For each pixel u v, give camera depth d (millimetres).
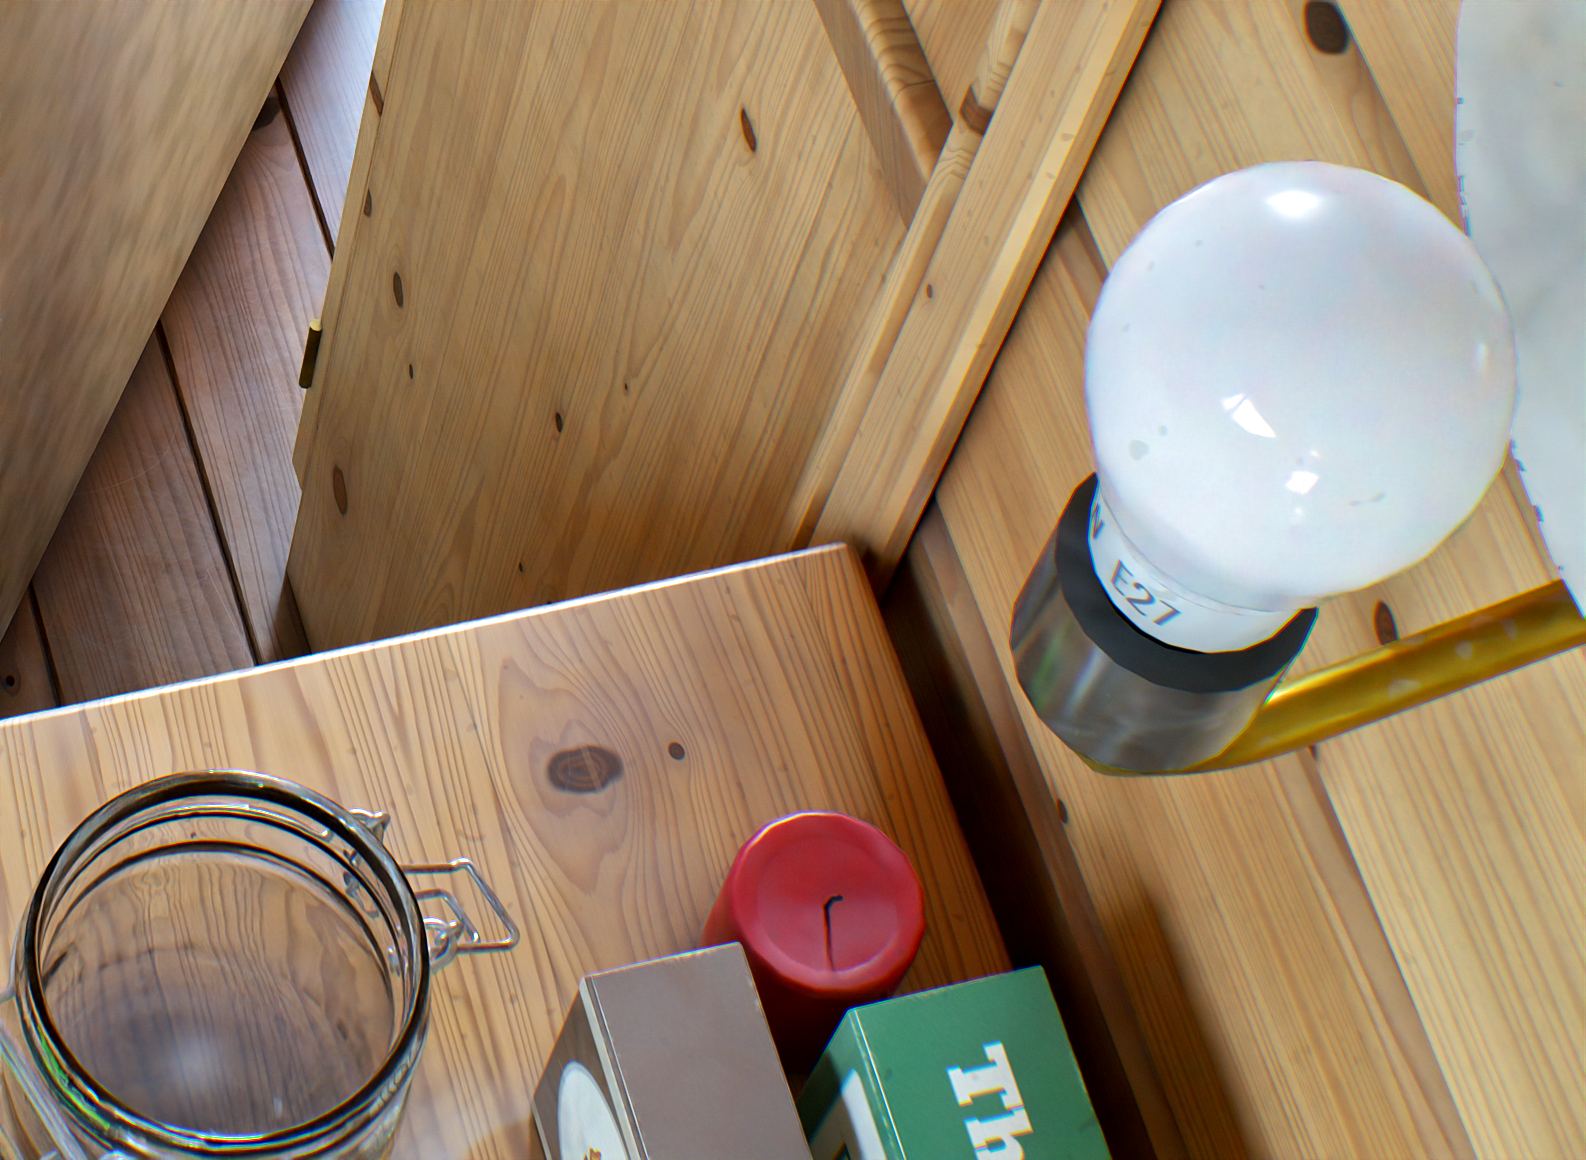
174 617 1939
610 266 1379
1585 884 765
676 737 1039
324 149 2084
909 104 1075
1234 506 549
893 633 1108
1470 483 551
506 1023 995
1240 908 919
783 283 1217
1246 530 551
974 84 956
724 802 1031
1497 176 661
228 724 1032
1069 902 1023
